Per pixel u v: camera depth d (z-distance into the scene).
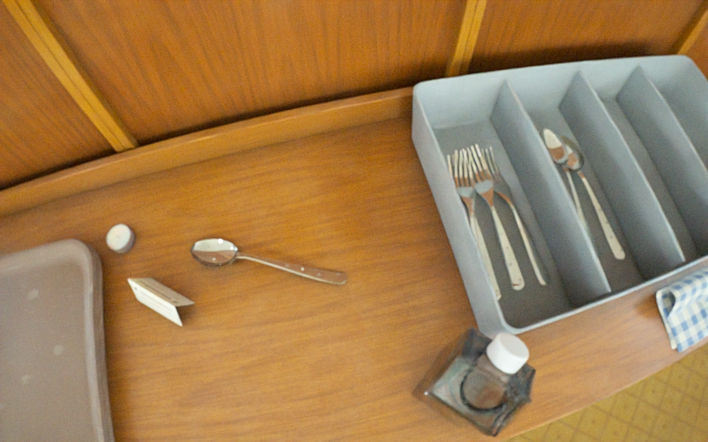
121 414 0.434
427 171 0.546
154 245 0.529
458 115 0.584
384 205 0.550
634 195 0.486
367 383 0.456
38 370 0.432
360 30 0.486
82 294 0.477
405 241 0.529
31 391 0.419
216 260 0.516
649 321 0.474
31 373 0.429
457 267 0.513
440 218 0.542
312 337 0.479
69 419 0.408
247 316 0.490
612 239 0.516
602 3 0.507
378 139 0.595
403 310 0.492
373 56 0.532
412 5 0.466
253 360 0.467
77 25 0.361
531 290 0.494
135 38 0.404
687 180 0.507
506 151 0.578
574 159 0.567
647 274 0.485
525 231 0.519
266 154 0.587
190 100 0.518
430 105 0.552
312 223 0.541
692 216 0.510
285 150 0.589
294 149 0.590
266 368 0.463
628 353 0.458
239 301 0.497
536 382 0.450
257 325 0.485
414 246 0.526
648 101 0.551
